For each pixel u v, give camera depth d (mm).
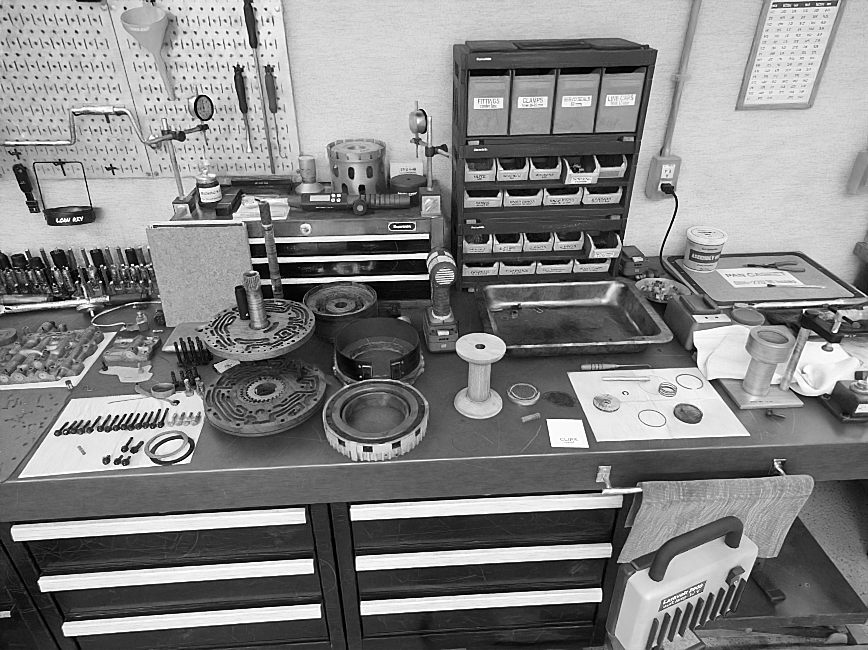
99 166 1631
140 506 1127
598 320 1543
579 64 1398
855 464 1181
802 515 2111
